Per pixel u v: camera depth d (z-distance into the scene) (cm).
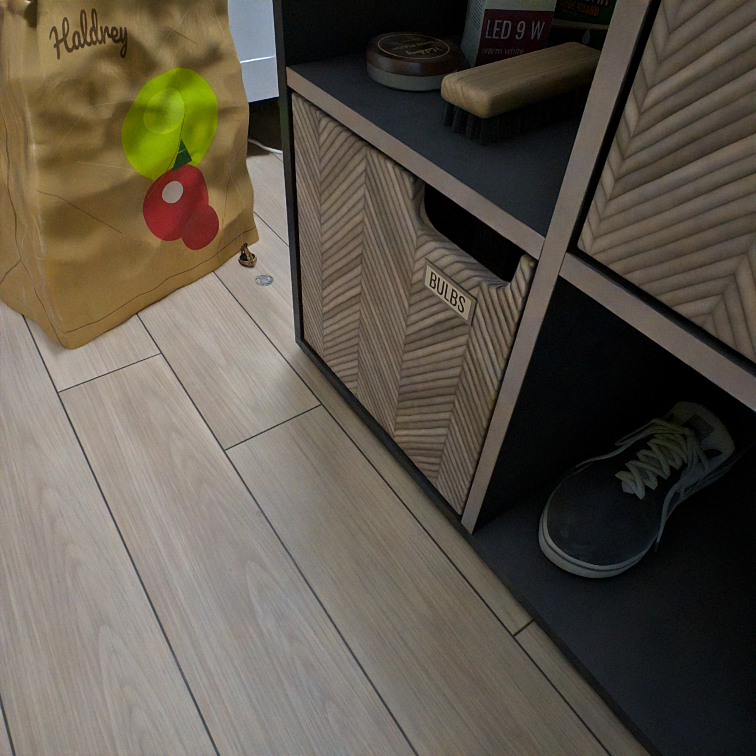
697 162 25.1
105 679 48.2
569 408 49.6
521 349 39.3
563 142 42.6
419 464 59.4
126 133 65.4
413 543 57.9
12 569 54.1
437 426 53.2
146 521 58.1
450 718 47.5
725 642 50.0
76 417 66.5
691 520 58.1
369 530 58.6
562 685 49.6
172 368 72.5
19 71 55.4
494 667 50.3
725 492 60.6
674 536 56.7
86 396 68.7
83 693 47.4
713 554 55.6
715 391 60.1
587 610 51.3
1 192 68.6
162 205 73.3
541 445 51.4
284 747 45.5
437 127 43.2
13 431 64.8
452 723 47.2
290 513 59.5
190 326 77.9
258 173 107.0
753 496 60.4
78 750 44.7
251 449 64.7
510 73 41.6
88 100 59.7
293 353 75.4
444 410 51.0
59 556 55.2
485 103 39.1
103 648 49.8
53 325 73.2
